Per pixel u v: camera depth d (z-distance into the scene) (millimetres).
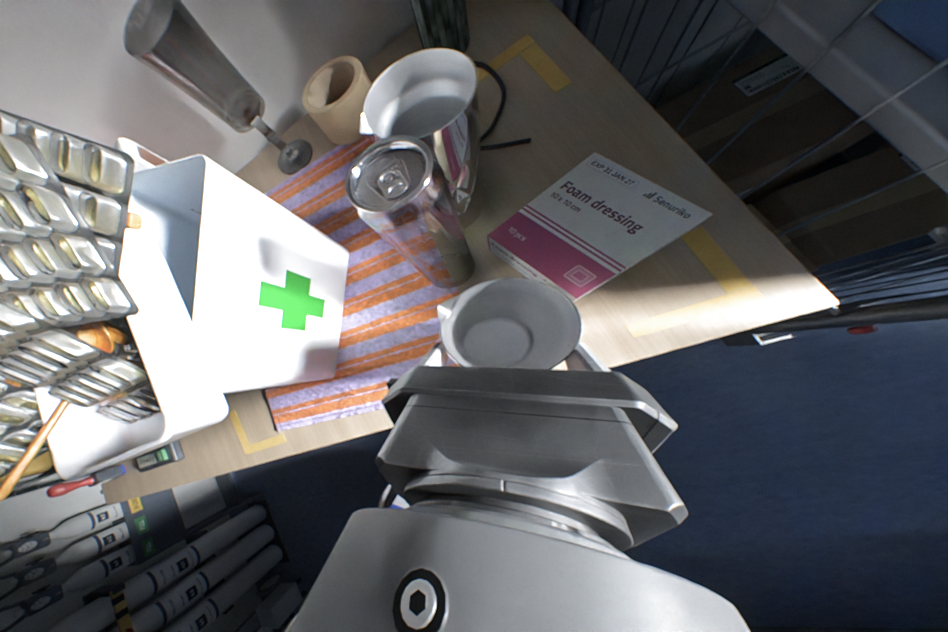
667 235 209
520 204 283
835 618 784
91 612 933
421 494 71
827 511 789
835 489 783
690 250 234
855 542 770
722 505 871
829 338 787
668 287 239
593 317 260
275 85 349
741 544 855
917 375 730
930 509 722
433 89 197
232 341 220
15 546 889
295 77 347
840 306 367
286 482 1530
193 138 378
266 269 241
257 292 236
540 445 71
